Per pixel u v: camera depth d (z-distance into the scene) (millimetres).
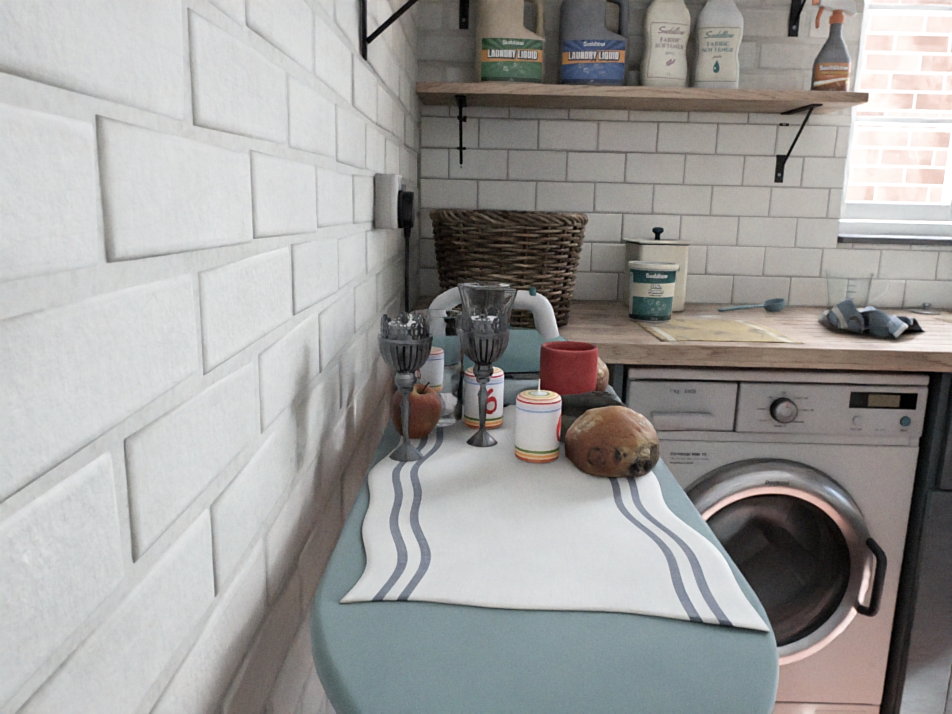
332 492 911
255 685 594
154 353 398
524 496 736
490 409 941
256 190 567
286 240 668
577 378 1033
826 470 1543
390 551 614
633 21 1897
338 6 864
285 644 689
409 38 1671
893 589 1595
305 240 741
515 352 1269
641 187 1973
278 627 661
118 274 360
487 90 1714
